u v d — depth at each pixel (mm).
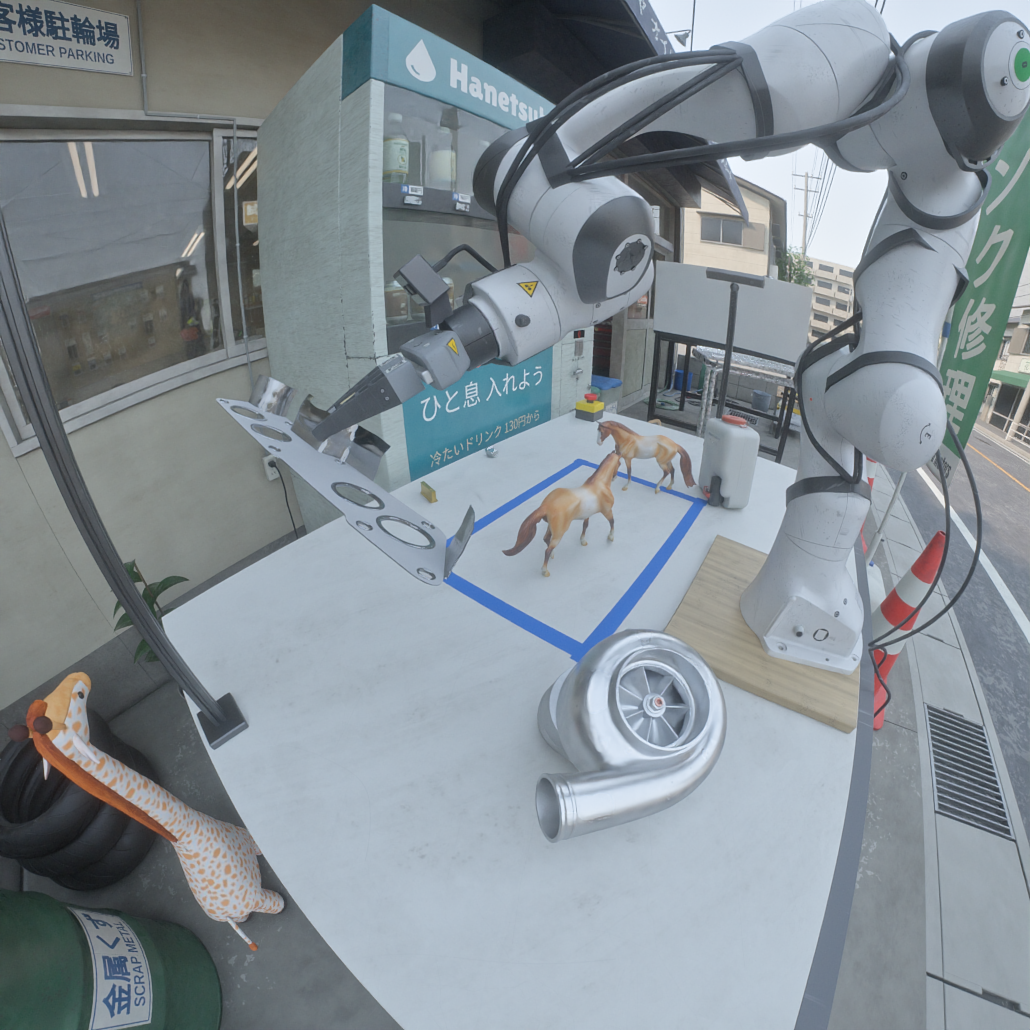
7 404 465
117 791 339
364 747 361
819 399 348
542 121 186
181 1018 219
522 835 287
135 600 239
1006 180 353
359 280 672
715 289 2240
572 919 212
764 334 2182
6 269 89
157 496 938
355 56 387
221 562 1214
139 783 391
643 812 233
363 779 328
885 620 895
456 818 301
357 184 555
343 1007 368
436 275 279
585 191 215
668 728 302
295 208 695
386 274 787
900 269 209
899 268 209
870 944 359
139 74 345
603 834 284
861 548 657
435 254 868
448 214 728
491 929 205
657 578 606
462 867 257
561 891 236
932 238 173
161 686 1036
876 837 579
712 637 472
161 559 995
